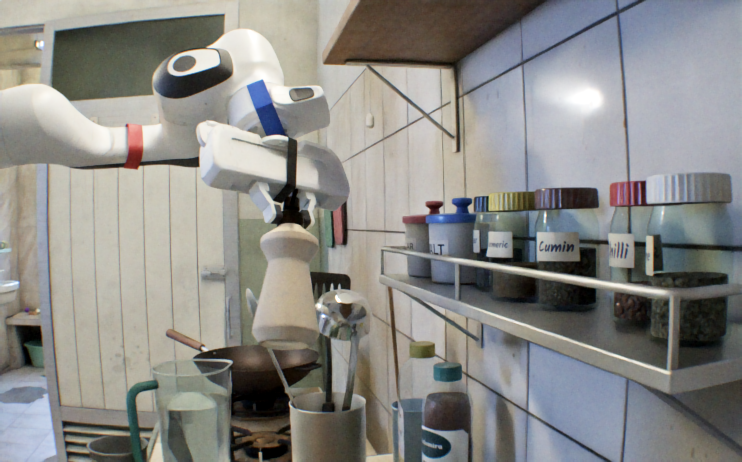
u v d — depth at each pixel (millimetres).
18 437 3204
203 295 2271
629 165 518
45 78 2254
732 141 390
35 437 3249
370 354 1578
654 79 474
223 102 836
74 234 2265
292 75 2524
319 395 991
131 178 2267
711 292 281
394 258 1321
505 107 764
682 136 444
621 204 404
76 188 2264
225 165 711
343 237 1862
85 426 2280
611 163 543
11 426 3381
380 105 1420
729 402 388
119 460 837
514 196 543
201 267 2271
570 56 605
